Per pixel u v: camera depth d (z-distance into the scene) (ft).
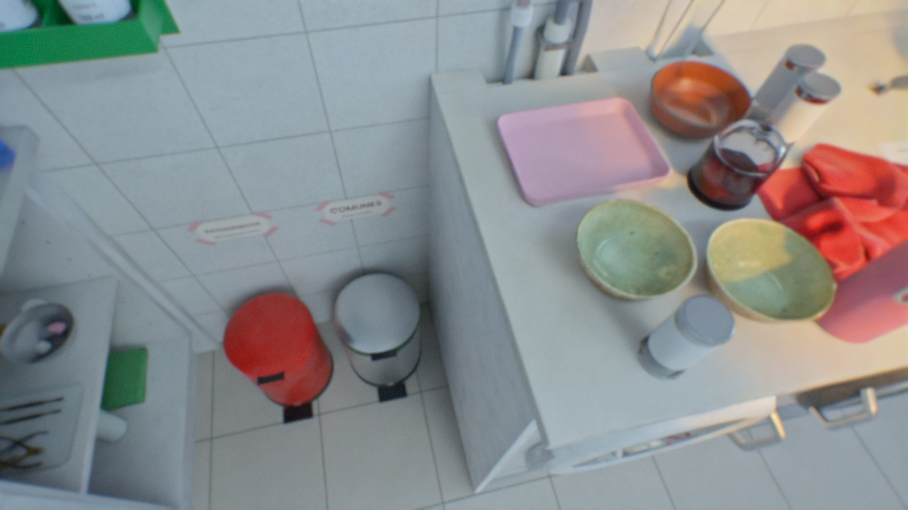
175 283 3.891
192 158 2.853
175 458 3.854
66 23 1.981
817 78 2.154
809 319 1.730
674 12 2.736
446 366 4.669
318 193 3.355
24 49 1.866
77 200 2.935
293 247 3.830
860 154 2.322
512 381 2.059
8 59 1.885
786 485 4.338
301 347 3.829
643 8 2.667
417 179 3.462
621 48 2.855
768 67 2.780
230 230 3.469
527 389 1.839
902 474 4.410
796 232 1.927
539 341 1.882
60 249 3.066
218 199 3.189
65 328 3.160
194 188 3.059
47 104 2.380
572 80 2.697
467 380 3.408
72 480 2.725
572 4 2.546
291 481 4.277
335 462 4.363
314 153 3.030
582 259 1.844
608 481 4.323
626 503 4.234
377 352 3.862
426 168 3.383
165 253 3.543
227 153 2.878
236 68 2.431
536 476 4.332
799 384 1.813
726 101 2.514
